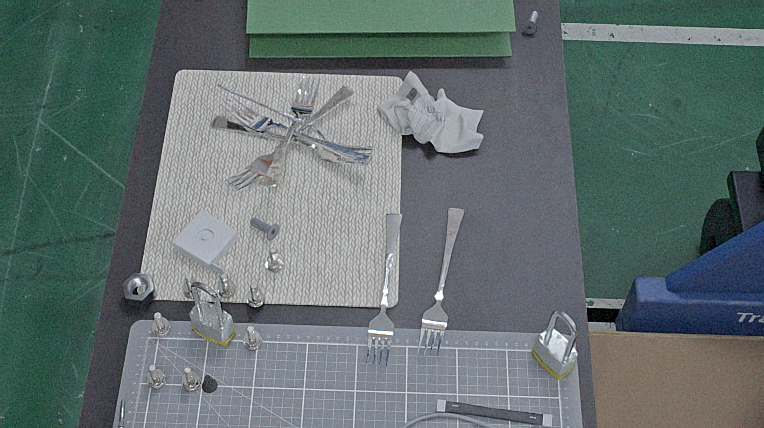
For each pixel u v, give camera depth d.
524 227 1.151
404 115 1.200
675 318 1.791
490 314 1.091
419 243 1.138
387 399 1.035
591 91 2.254
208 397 1.033
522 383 1.046
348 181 1.178
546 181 1.186
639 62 2.302
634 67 2.294
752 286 1.734
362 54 1.283
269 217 1.149
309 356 1.059
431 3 1.270
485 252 1.133
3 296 1.956
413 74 1.217
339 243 1.132
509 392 1.041
